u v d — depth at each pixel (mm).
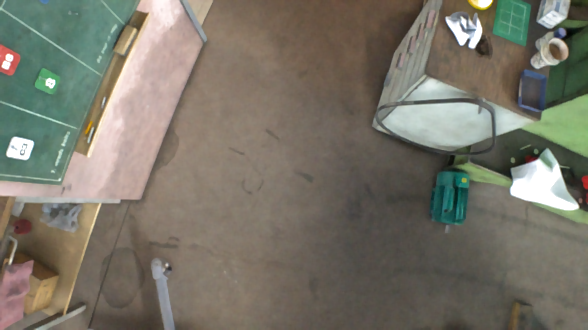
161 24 1425
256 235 1808
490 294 1730
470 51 1008
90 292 1792
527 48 1005
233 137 1873
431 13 1090
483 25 1018
